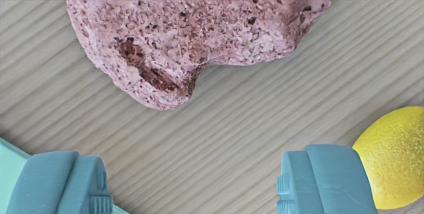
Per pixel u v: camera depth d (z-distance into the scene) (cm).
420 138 27.0
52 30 28.4
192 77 26.1
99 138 28.8
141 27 25.1
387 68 29.3
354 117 29.4
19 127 28.5
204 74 28.9
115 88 28.7
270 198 29.4
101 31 25.2
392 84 29.4
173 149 29.0
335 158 12.4
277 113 29.2
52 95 28.6
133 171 28.9
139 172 29.0
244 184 29.3
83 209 11.3
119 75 25.7
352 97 29.3
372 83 29.3
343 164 12.2
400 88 29.4
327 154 12.5
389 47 29.3
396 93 29.4
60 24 28.4
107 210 13.2
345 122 29.4
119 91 28.7
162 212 29.1
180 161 29.0
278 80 29.1
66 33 28.4
